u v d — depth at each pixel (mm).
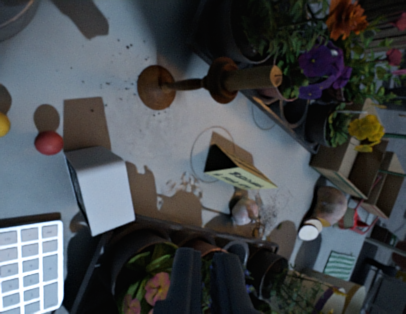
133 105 296
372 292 3322
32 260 255
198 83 230
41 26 224
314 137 467
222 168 417
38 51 227
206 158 390
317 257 787
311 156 604
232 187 445
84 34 247
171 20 301
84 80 257
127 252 252
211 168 401
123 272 254
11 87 221
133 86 291
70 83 250
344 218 762
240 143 431
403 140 3789
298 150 559
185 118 348
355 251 1050
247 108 422
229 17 251
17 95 225
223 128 395
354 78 442
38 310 270
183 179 371
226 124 400
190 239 346
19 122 231
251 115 432
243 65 332
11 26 184
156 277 221
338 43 375
